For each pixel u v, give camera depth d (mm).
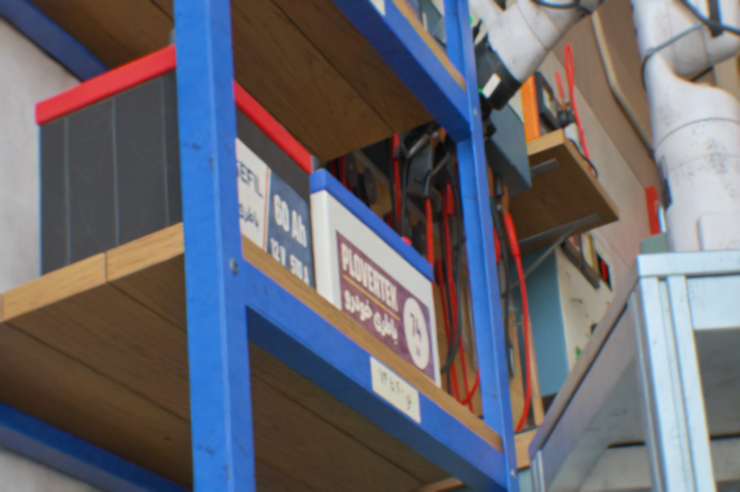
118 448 1607
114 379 1448
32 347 1364
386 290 1699
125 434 1575
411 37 1753
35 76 1640
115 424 1547
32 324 1323
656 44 1548
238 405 1195
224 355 1194
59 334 1347
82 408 1500
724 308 1269
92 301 1298
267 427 1606
